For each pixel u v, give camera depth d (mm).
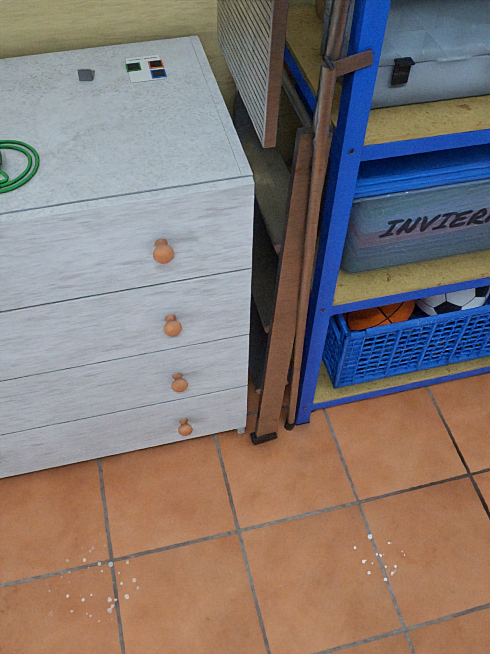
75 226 961
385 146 1004
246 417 1703
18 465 1481
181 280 1120
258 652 1352
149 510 1542
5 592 1418
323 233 1156
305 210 1063
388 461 1631
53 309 1093
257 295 1362
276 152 1271
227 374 1392
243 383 1437
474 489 1586
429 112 1033
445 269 1364
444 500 1568
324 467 1618
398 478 1602
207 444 1653
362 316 1576
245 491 1576
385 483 1594
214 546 1491
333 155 1027
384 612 1405
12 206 939
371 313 1566
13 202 944
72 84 1138
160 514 1536
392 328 1476
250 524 1525
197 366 1339
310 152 973
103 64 1180
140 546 1488
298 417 1657
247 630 1379
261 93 923
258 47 899
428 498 1571
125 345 1222
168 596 1420
